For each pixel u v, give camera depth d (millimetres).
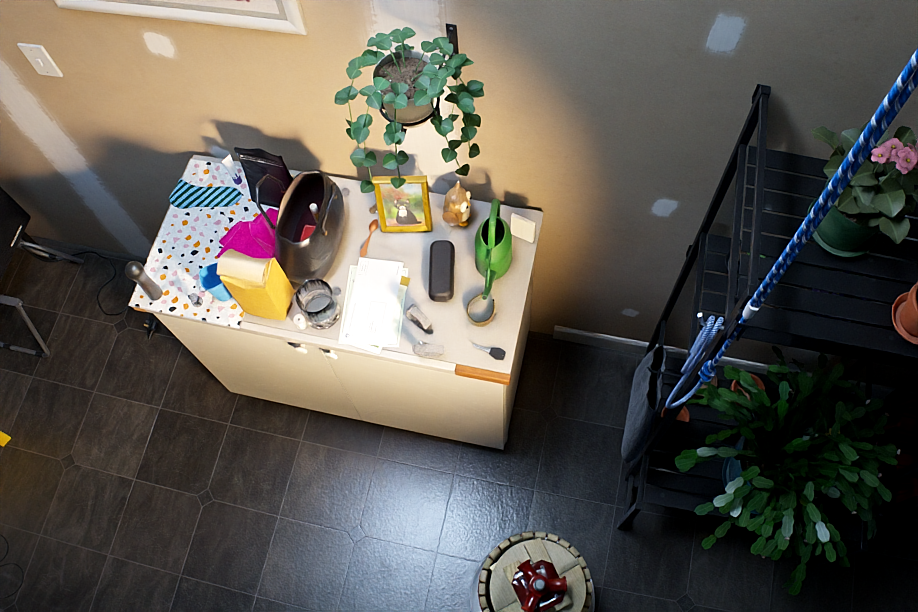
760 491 1884
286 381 2385
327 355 1971
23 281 2971
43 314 2910
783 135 1600
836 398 1947
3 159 2475
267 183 2022
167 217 2078
